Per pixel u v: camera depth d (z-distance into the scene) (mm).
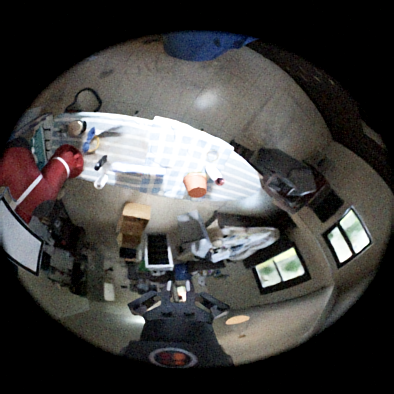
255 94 852
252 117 1105
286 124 1162
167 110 961
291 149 1495
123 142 406
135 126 369
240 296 3231
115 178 522
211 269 3422
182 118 1060
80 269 2108
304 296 1449
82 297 1781
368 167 580
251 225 2448
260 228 2489
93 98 586
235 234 2163
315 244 1460
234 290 3598
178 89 784
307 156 1621
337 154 1274
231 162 570
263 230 2508
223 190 705
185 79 692
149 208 1905
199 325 62
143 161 493
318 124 1079
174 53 315
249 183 696
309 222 1813
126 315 2380
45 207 178
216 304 116
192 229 1934
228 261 3993
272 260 2984
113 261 4093
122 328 1039
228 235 2115
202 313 97
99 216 1929
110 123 327
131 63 364
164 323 60
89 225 2080
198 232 1863
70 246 1606
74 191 1404
